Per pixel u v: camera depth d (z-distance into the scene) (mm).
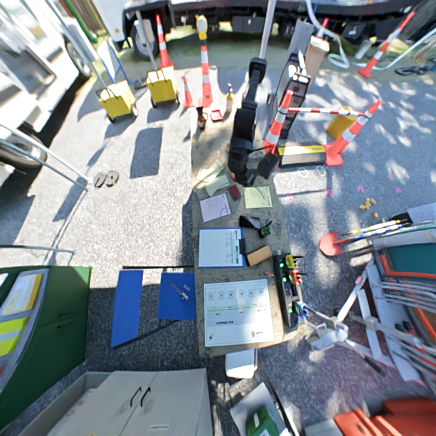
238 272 747
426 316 807
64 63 2306
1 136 1523
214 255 772
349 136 1564
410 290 723
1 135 1524
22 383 742
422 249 818
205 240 799
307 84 1349
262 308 685
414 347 833
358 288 1015
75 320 1091
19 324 791
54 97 2129
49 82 2046
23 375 745
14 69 1771
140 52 2913
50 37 2126
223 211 863
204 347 627
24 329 789
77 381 936
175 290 990
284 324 660
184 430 594
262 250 752
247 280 733
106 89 1743
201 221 844
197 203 884
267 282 729
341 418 961
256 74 456
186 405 747
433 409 975
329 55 3358
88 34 3926
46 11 2141
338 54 3526
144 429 599
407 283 833
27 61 1895
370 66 2937
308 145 1881
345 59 3261
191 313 940
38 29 2005
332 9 2436
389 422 910
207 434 775
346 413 984
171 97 2215
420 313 794
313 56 1946
